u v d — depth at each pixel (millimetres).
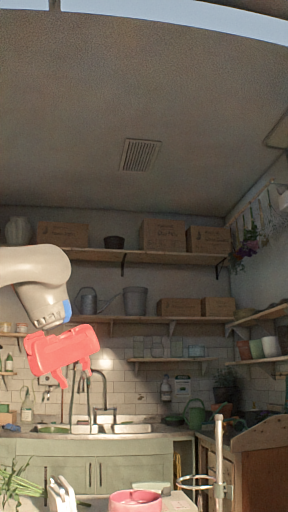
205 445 2400
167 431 2605
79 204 3602
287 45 1654
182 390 3269
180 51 1815
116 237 3380
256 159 2817
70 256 3408
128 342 3344
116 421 3035
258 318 2718
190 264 3671
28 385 3081
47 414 3029
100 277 3495
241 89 2078
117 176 3095
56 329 3280
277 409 2540
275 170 2829
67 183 3198
